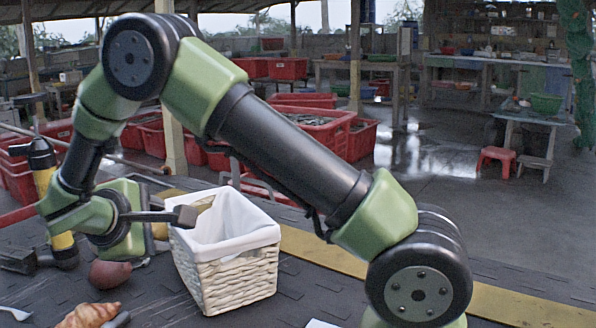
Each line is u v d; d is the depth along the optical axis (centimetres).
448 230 27.1
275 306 67.8
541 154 363.0
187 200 79.3
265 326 62.7
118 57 26.4
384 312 26.6
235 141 27.5
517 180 316.0
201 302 64.6
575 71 276.3
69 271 76.6
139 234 45.1
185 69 26.1
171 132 271.2
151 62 25.8
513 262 200.9
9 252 75.2
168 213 40.8
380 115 577.0
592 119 321.4
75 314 58.6
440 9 905.3
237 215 78.2
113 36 26.1
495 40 606.9
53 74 751.9
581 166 343.1
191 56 26.5
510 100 419.1
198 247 59.3
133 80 26.5
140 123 422.0
